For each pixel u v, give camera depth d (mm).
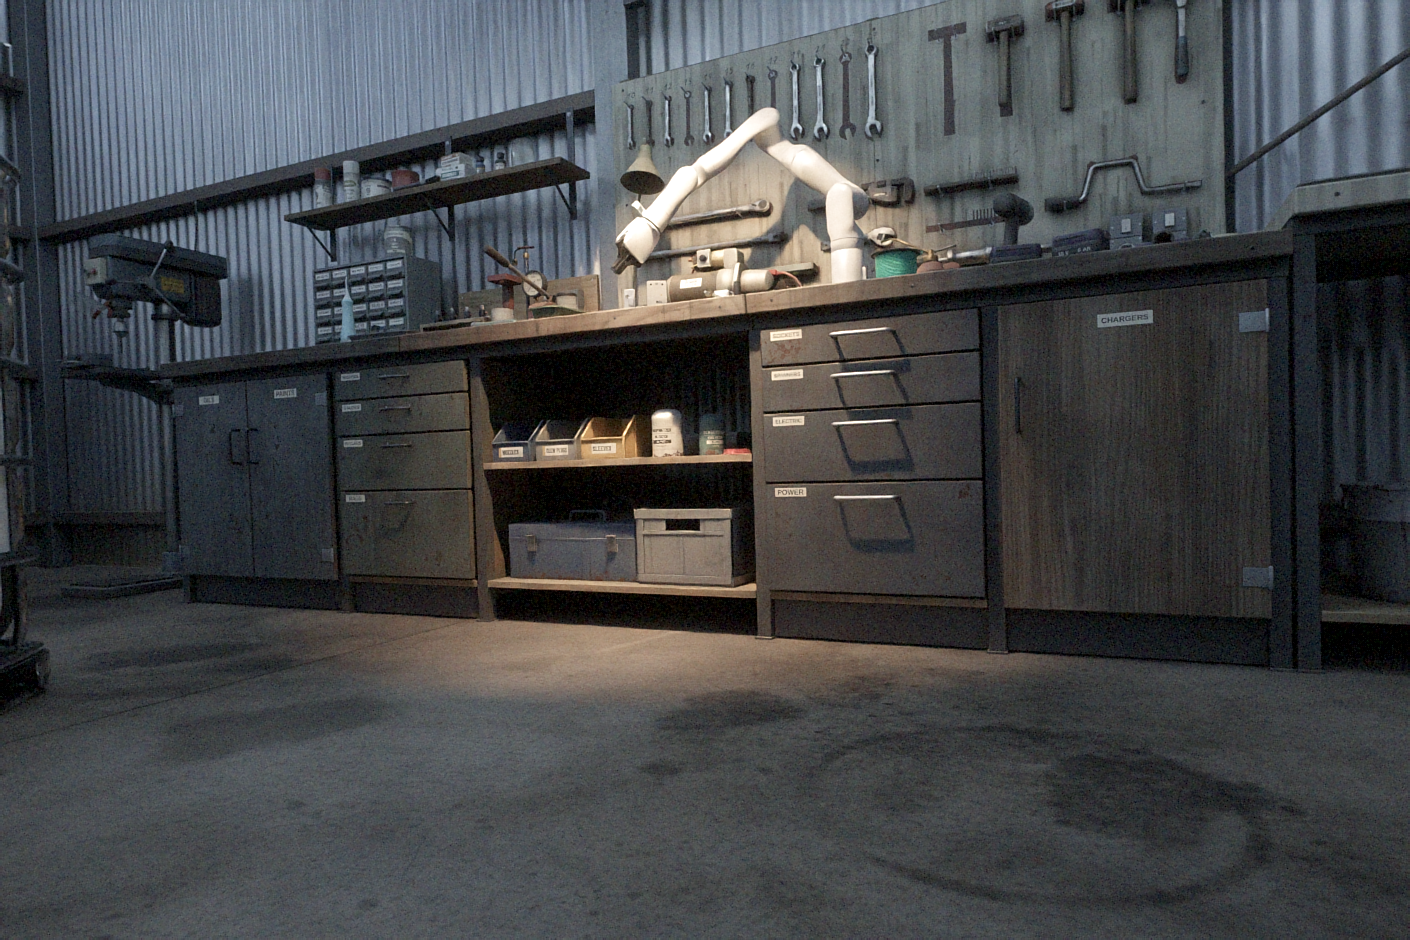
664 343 2731
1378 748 1315
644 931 864
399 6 3730
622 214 3133
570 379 3124
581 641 2312
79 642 2517
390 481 2771
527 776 1310
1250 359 1767
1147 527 1857
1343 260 2180
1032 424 1948
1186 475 1823
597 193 3343
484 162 3556
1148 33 2404
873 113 2712
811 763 1328
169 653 2319
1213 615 1811
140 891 981
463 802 1215
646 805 1184
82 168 4709
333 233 3766
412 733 1544
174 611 3054
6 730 1639
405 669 2047
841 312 2151
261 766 1392
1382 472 2336
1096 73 2463
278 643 2413
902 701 1650
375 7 3791
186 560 3213
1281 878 930
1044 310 1929
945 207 2652
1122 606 1883
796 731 1487
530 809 1183
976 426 2000
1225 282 1805
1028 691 1691
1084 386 1900
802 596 2220
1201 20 2350
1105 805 1136
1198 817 1090
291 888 977
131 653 2335
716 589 2323
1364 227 1700
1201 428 1808
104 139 4611
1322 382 2383
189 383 3208
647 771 1316
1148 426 1850
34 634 2673
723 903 914
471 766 1362
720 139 2960
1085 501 1907
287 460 2967
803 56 2826
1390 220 1682
